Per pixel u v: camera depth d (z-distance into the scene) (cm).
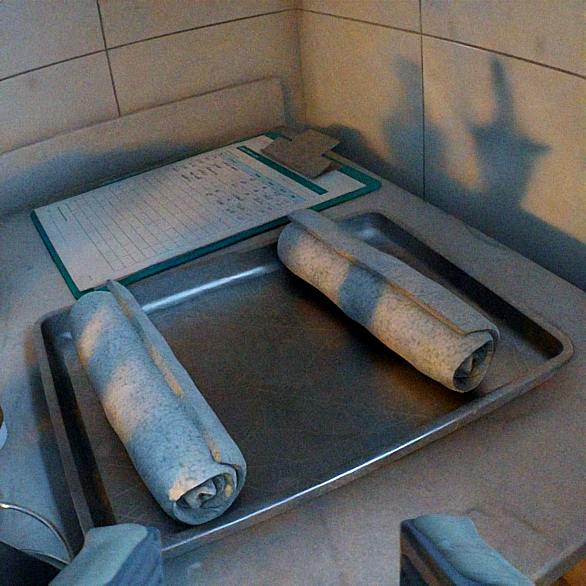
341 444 35.2
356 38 67.7
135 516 31.8
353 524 30.9
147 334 38.0
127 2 66.2
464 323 35.5
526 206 54.0
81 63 66.9
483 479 32.3
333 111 78.1
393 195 62.2
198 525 28.9
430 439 34.1
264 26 76.0
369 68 67.8
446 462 33.7
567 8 41.7
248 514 29.2
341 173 66.9
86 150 70.4
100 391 36.0
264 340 44.1
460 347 35.0
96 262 55.6
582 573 52.9
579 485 30.8
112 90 70.2
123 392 34.1
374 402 37.9
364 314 40.7
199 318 47.0
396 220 52.7
